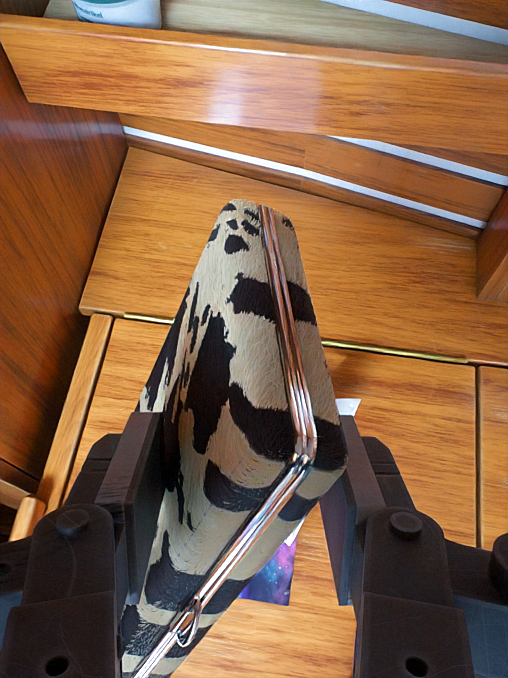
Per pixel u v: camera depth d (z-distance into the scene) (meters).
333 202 0.615
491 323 0.555
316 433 0.105
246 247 0.143
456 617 0.070
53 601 0.071
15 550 0.093
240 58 0.357
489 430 0.511
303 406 0.107
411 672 0.065
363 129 0.393
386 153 0.544
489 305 0.563
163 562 0.127
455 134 0.385
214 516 0.112
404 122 0.383
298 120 0.395
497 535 0.475
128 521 0.100
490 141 0.386
